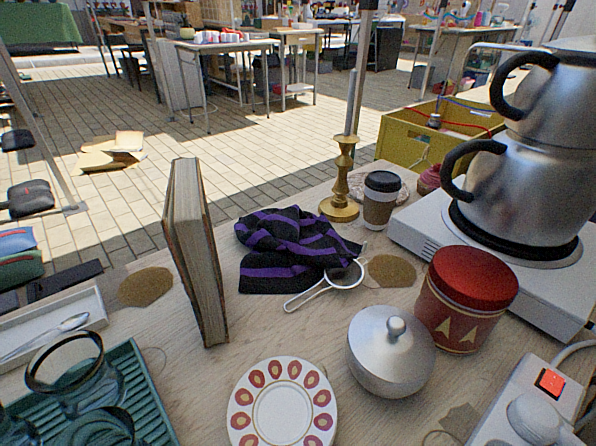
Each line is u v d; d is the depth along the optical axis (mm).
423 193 678
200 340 385
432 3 7249
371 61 5276
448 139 1155
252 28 3129
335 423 283
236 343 383
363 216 579
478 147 403
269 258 482
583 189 373
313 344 384
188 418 313
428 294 365
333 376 352
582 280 405
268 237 505
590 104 330
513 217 413
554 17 5758
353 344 322
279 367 329
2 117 2921
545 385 301
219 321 357
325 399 303
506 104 373
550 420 260
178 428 306
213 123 2927
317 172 2130
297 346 381
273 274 475
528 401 273
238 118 3069
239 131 2764
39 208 1652
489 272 345
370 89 4239
